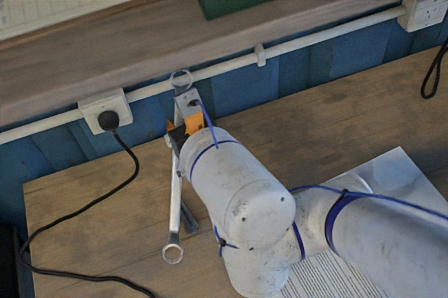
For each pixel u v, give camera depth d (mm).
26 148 971
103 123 849
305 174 964
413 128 1000
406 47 1154
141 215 949
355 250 564
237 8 441
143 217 946
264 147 1010
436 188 919
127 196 976
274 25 437
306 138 1012
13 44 448
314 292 832
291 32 452
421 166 949
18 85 420
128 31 445
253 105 1077
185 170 704
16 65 434
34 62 434
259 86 1028
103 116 851
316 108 1054
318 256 867
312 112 1049
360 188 709
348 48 1024
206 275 868
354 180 723
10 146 926
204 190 641
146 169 1008
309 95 1076
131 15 457
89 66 424
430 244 453
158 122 1040
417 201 907
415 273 445
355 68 1092
